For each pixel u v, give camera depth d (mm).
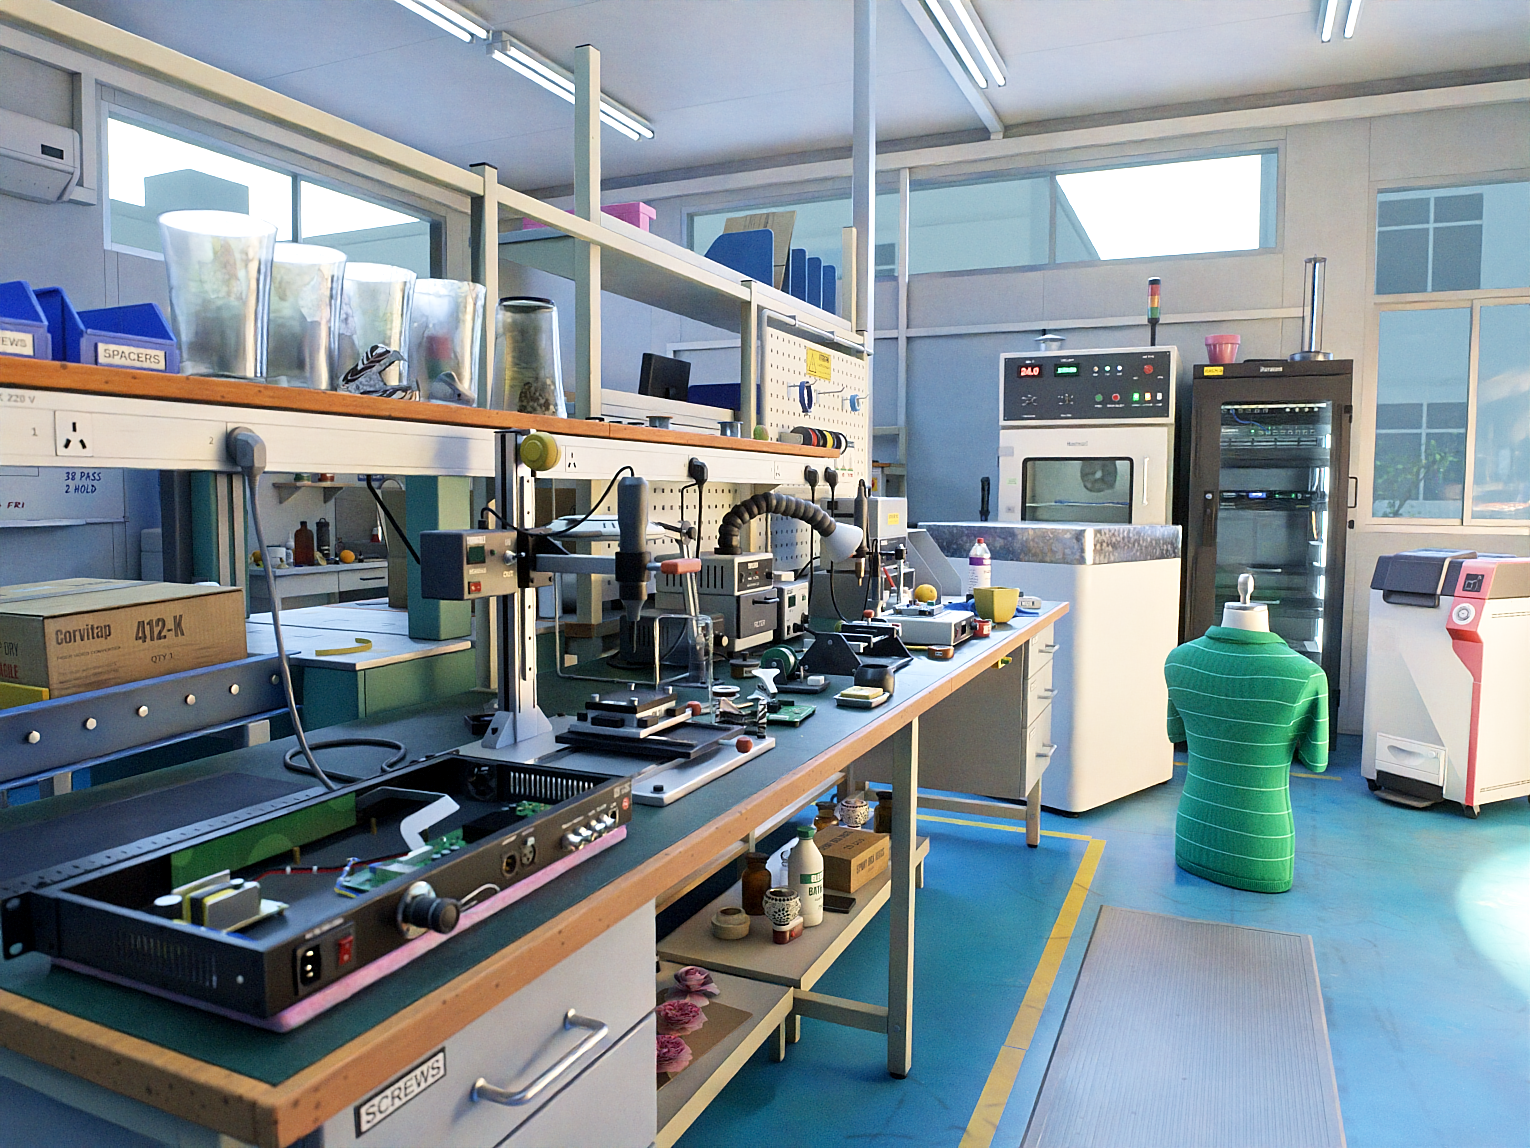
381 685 1672
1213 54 4461
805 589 2452
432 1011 678
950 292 5569
